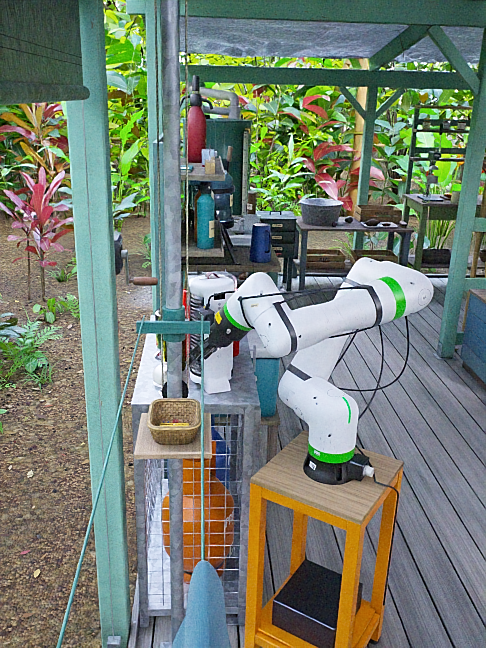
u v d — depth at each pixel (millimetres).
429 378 4198
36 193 5638
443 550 2599
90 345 1726
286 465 1882
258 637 1990
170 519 1876
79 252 1635
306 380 1862
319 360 1890
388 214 6005
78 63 1396
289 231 5725
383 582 2043
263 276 1641
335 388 1812
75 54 1362
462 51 5422
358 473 1782
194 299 1887
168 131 1487
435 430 3540
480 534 2701
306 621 1935
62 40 1235
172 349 1679
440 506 2879
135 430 1915
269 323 1582
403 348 4690
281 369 4272
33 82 1023
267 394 2920
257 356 2846
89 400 1783
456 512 2849
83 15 1445
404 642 2154
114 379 1766
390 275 1754
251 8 3662
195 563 2204
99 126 1531
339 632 1798
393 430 3527
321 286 6162
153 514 2610
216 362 1933
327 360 1896
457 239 4230
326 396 1772
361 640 1987
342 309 1651
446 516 2811
